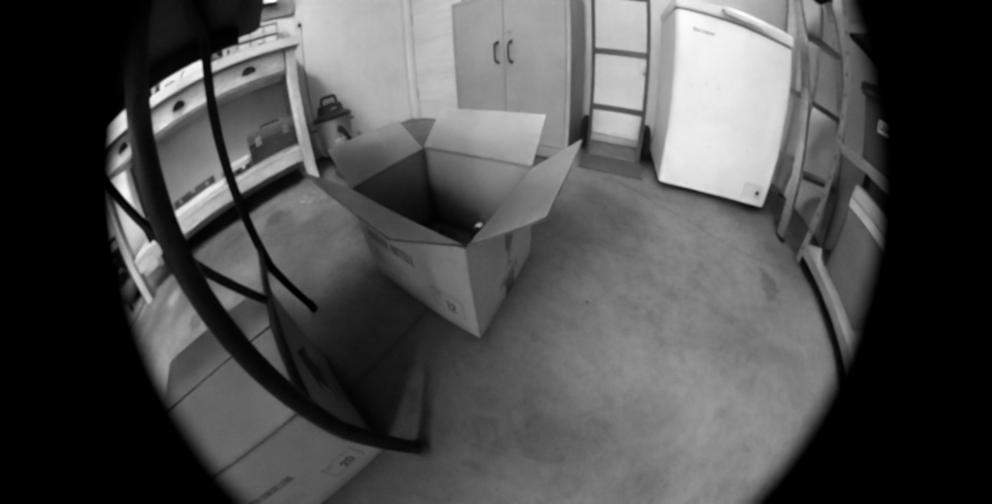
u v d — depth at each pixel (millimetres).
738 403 142
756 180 608
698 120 739
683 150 823
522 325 482
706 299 415
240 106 892
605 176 1102
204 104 438
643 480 127
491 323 491
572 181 1076
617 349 388
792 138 595
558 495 153
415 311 515
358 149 610
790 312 198
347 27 1597
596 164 1217
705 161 770
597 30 1299
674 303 445
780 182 737
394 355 402
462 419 294
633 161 1248
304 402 100
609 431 239
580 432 253
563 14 984
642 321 432
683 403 224
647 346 372
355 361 368
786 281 287
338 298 516
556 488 165
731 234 589
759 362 177
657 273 547
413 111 2535
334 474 111
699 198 841
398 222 319
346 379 323
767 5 470
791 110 580
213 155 720
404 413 290
